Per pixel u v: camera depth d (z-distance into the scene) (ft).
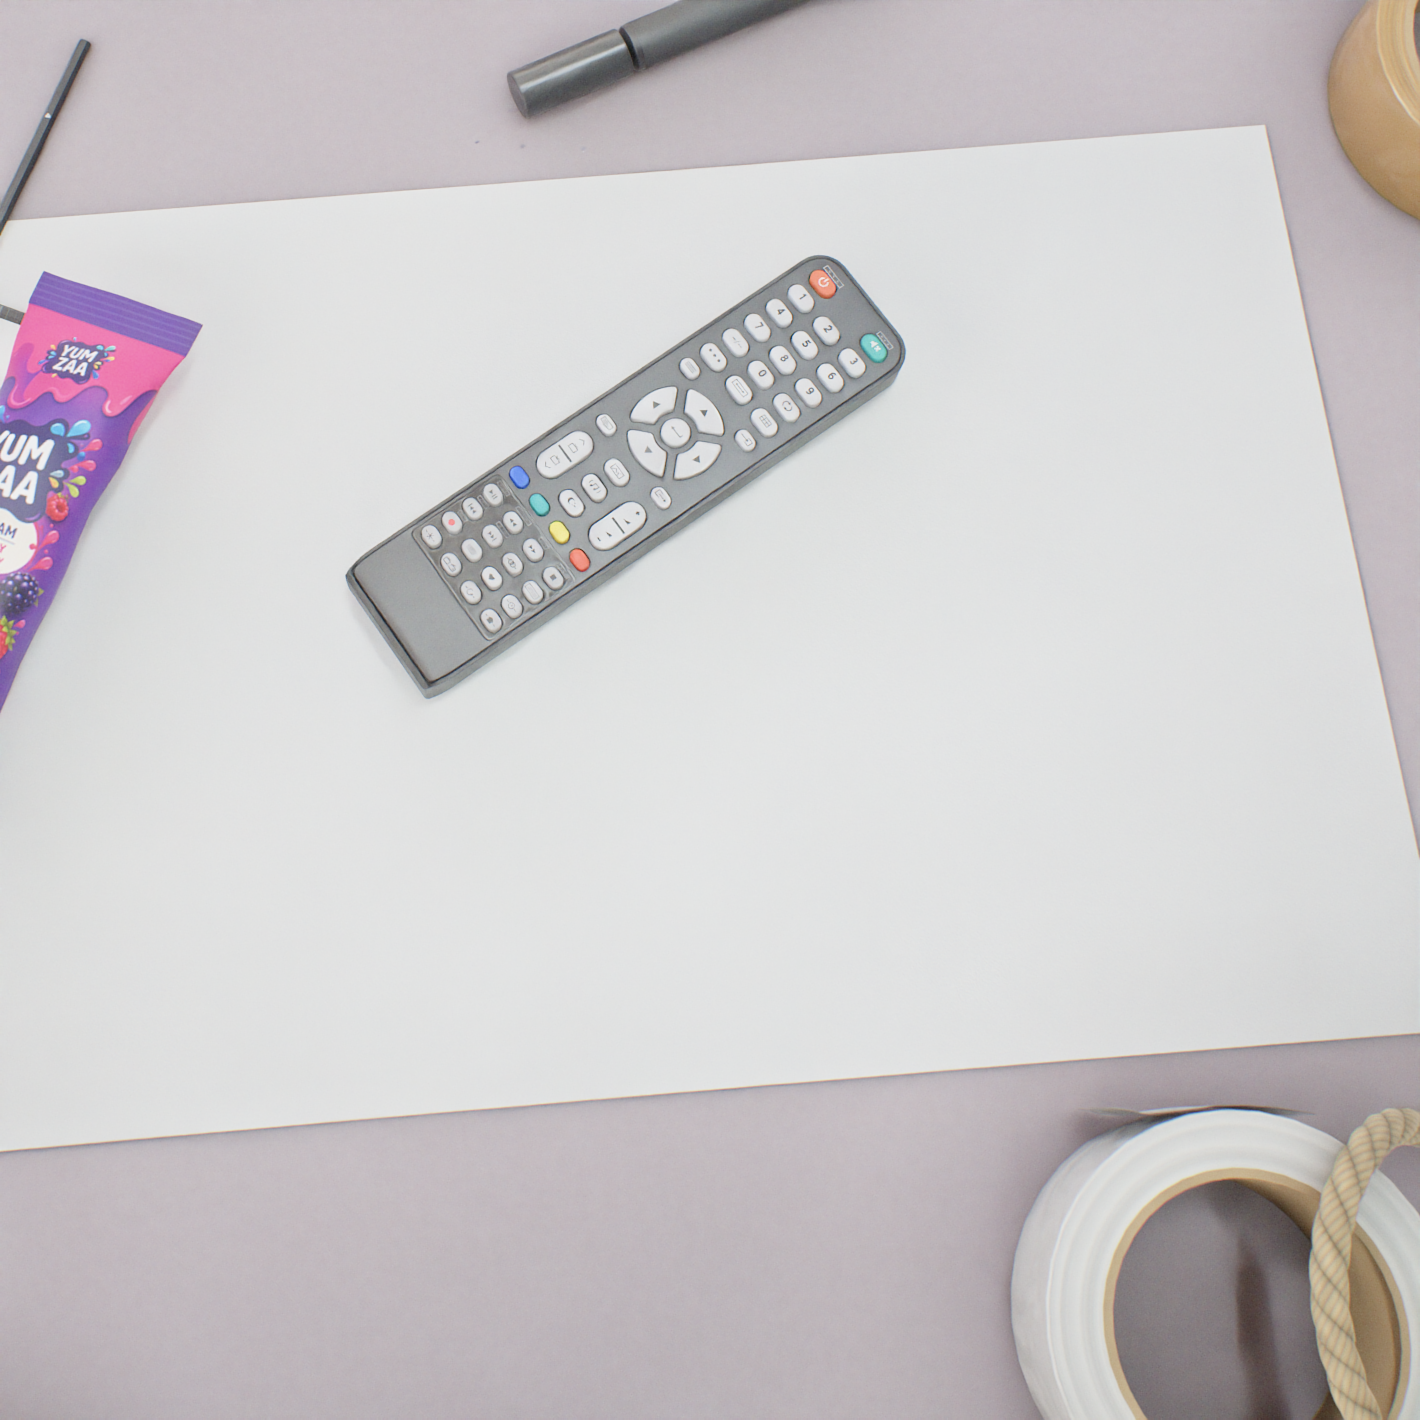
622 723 2.367
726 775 2.349
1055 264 2.528
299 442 2.468
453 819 2.337
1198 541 2.426
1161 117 2.589
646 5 2.639
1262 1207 2.218
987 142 2.581
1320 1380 2.169
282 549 2.429
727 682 2.380
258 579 2.419
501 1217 2.218
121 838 2.333
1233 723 2.364
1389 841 2.324
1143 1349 2.178
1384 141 2.486
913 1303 2.192
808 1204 2.220
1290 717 2.365
